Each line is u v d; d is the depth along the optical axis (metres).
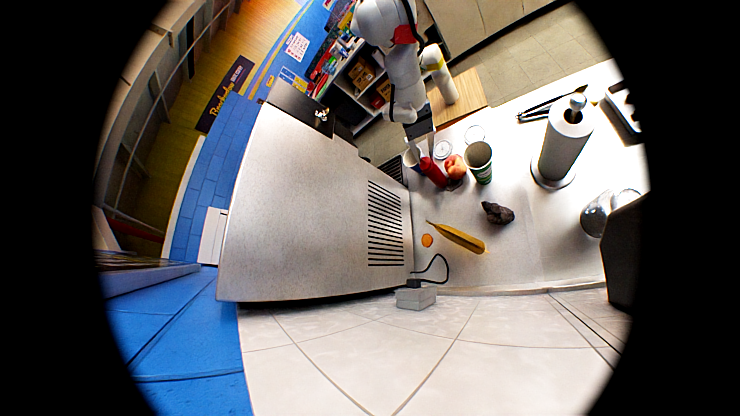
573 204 0.307
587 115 0.175
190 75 2.586
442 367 0.121
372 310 0.340
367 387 0.103
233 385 0.087
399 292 0.358
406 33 0.203
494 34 1.232
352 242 0.430
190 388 0.067
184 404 0.053
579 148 0.211
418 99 0.307
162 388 0.055
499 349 0.128
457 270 0.534
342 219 0.420
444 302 0.373
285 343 0.165
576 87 0.298
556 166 0.292
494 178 0.494
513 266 0.407
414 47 0.225
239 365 0.114
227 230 0.225
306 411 0.075
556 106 0.220
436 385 0.099
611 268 0.116
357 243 0.443
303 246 0.326
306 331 0.209
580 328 0.107
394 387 0.102
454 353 0.141
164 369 0.070
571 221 0.306
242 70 3.985
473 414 0.065
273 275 0.269
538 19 0.900
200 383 0.076
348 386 0.103
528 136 0.420
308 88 3.933
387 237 0.551
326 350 0.160
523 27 1.025
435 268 0.597
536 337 0.127
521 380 0.079
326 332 0.212
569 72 0.751
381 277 0.488
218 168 2.021
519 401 0.062
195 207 1.717
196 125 2.957
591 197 0.271
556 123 0.221
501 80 1.212
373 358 0.147
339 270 0.381
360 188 0.497
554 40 0.813
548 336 0.120
